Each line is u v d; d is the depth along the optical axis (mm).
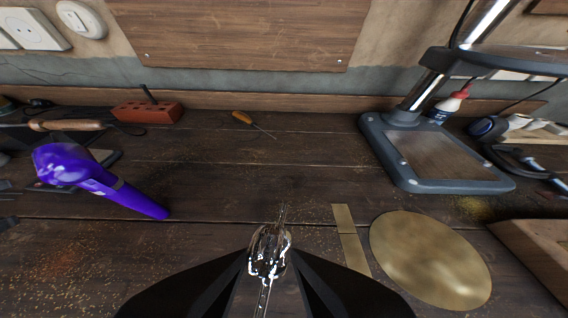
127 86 493
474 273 210
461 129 478
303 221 258
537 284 204
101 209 264
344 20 342
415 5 332
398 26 361
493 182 289
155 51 398
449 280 204
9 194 281
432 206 284
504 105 496
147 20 349
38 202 271
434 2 328
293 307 183
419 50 399
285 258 118
